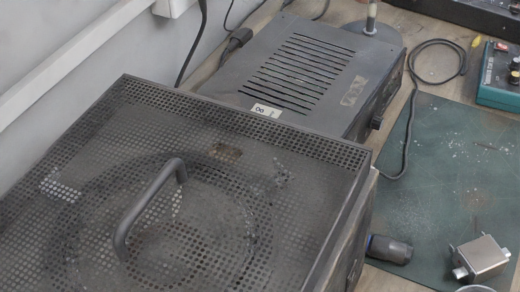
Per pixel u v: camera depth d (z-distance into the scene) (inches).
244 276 17.13
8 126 25.28
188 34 36.87
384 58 33.63
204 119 23.68
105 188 19.75
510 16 39.34
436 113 34.83
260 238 18.11
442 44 40.17
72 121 29.29
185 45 36.97
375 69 32.89
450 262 27.21
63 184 19.93
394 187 30.72
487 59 36.13
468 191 30.34
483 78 34.74
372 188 21.36
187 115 22.32
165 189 19.66
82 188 21.08
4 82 24.25
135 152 20.96
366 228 23.32
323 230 18.26
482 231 27.49
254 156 22.49
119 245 16.99
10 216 18.93
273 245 17.91
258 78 33.81
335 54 34.00
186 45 37.08
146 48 33.19
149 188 17.95
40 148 27.70
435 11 42.13
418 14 43.01
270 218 19.89
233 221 20.58
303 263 17.40
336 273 19.48
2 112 23.83
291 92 31.60
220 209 18.98
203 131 21.66
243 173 20.09
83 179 20.07
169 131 23.63
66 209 20.38
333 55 33.93
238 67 33.33
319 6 44.03
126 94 24.81
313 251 19.26
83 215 18.92
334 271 18.93
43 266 18.82
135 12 30.05
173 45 35.69
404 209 29.63
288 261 17.47
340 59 35.33
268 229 19.56
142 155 20.85
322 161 22.20
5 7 22.94
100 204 19.25
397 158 32.23
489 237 26.77
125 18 29.46
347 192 21.06
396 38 40.03
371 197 21.85
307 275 17.05
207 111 23.24
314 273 17.44
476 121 34.23
